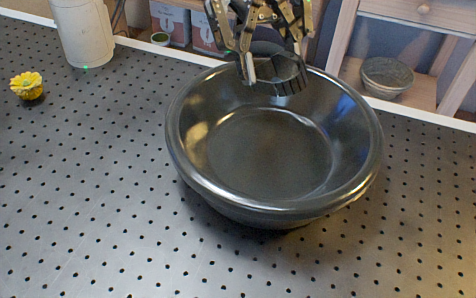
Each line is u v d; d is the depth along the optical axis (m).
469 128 0.696
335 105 0.601
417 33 1.783
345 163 0.542
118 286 0.476
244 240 0.525
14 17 0.900
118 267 0.493
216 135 0.607
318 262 0.511
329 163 0.574
